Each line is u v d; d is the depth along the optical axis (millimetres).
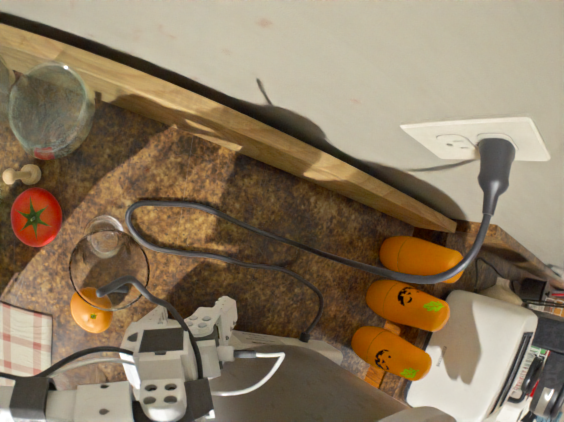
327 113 289
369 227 534
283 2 149
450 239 582
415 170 371
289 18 163
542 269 749
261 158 401
